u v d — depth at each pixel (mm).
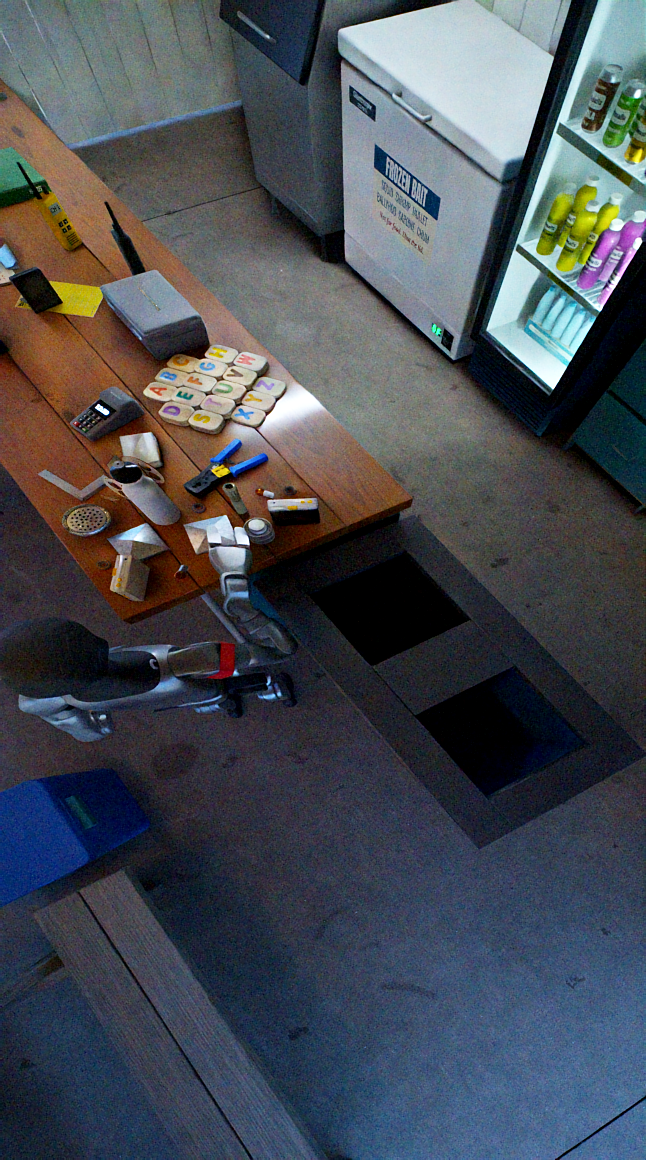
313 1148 1092
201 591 970
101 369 1083
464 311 1954
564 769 956
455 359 2207
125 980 1160
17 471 1004
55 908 1196
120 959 1173
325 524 997
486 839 915
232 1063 1122
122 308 1031
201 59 2482
